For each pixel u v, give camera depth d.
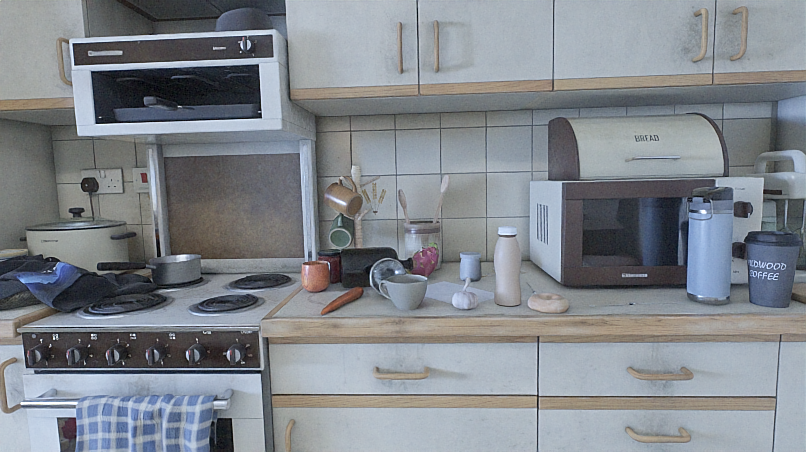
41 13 1.206
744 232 1.076
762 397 0.946
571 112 1.458
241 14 1.229
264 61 1.120
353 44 1.169
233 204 1.487
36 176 1.500
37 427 1.003
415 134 1.492
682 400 0.953
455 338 0.966
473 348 0.968
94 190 1.547
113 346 0.966
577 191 1.087
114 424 0.918
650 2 1.119
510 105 1.377
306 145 1.419
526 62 1.150
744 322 0.891
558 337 0.953
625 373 0.955
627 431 0.957
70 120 1.456
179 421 0.913
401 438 0.998
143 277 1.338
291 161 1.462
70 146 1.562
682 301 1.001
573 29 1.136
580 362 0.958
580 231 1.097
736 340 0.933
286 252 1.494
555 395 0.969
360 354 0.983
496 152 1.484
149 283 1.269
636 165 1.134
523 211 1.499
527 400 0.971
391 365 0.982
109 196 1.573
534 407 0.972
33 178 1.489
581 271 1.107
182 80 1.275
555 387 0.967
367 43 1.167
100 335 0.978
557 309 0.931
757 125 1.430
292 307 1.032
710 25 1.117
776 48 1.114
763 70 1.121
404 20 1.156
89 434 0.926
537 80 1.152
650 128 1.171
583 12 1.130
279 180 1.471
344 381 0.992
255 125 1.137
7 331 0.981
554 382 0.966
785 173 1.152
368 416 0.997
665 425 0.962
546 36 1.141
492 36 1.148
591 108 1.453
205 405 0.903
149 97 1.030
